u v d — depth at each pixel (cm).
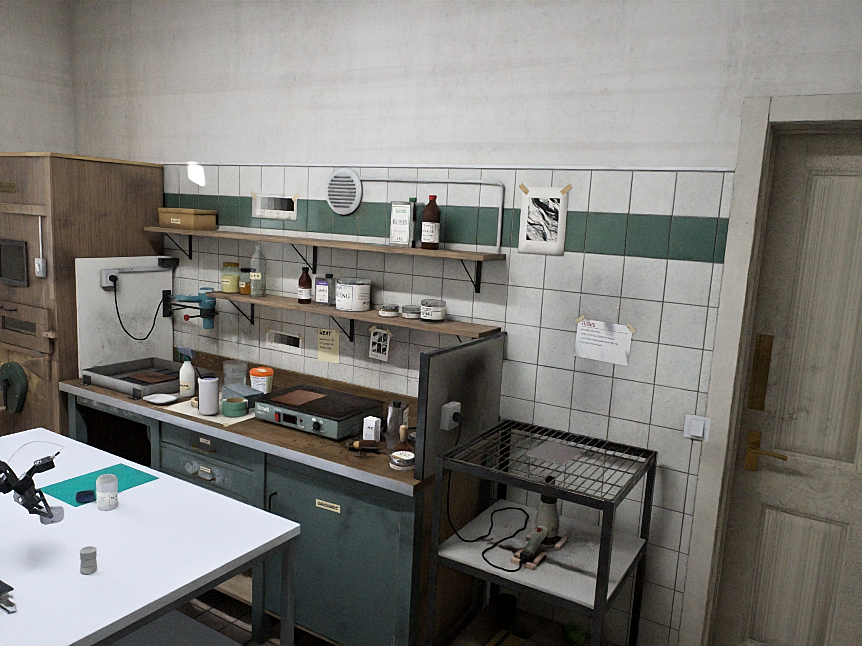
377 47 296.5
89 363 343.0
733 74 226.0
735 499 255.5
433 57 282.9
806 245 235.1
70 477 258.3
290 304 312.5
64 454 280.9
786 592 250.2
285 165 330.0
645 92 241.0
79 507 233.9
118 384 318.5
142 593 184.8
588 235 256.5
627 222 248.6
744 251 228.7
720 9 225.8
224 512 235.9
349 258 316.2
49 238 326.3
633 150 245.3
